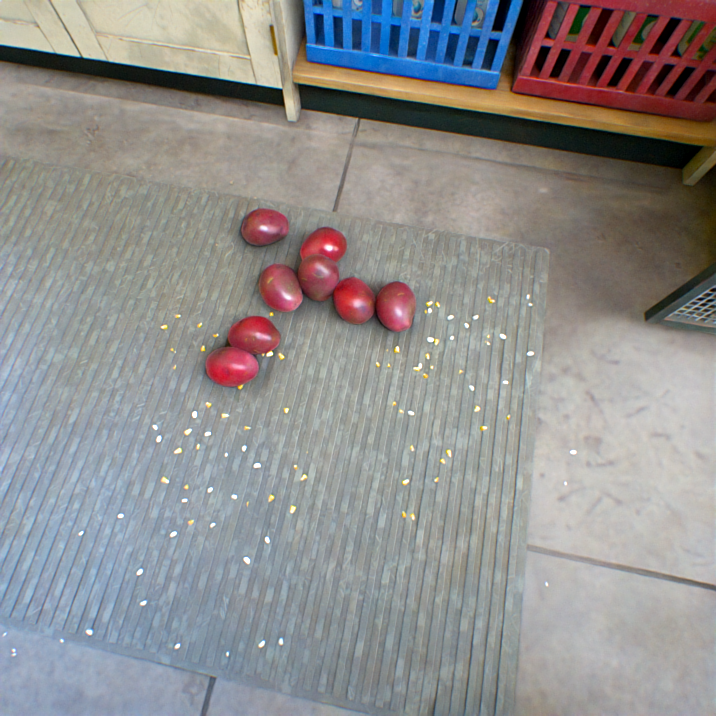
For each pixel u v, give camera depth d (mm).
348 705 660
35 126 1006
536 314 855
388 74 906
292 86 929
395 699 661
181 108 1022
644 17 722
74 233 914
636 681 671
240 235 913
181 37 860
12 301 867
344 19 820
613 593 708
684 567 720
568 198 944
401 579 711
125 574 716
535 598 706
